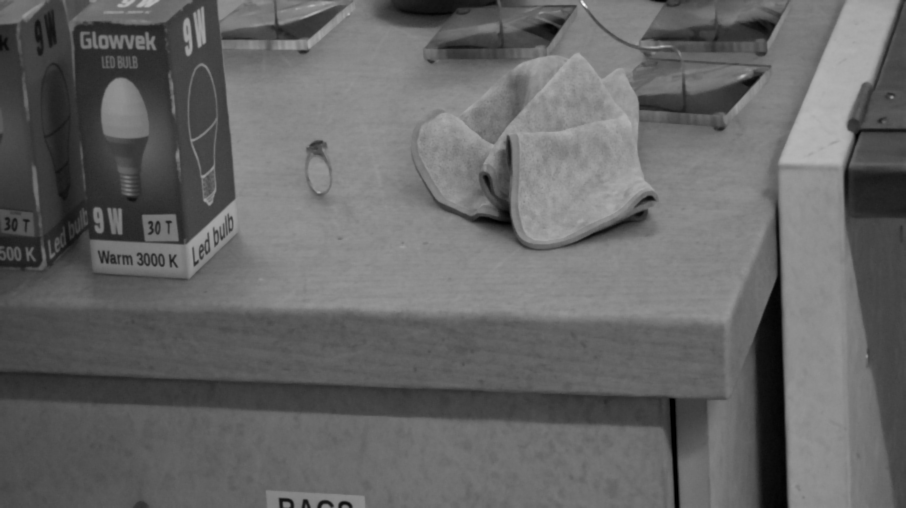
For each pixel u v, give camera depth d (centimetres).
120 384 133.7
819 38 158.1
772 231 132.0
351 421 129.7
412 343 125.6
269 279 131.0
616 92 139.5
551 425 126.1
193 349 129.7
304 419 130.6
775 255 133.0
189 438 133.2
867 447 142.4
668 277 125.3
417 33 168.6
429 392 127.8
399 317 125.4
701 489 126.0
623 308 122.4
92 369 132.1
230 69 166.0
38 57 134.5
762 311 129.2
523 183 132.7
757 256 127.6
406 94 156.8
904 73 142.9
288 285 130.0
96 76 131.1
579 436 125.8
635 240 130.3
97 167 132.5
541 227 132.1
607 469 125.8
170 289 131.3
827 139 134.2
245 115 156.6
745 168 138.2
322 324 126.9
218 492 133.5
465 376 125.1
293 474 131.7
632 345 121.8
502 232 133.5
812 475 135.8
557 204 133.2
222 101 135.2
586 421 125.4
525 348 123.6
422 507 129.8
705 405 124.7
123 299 130.8
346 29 171.4
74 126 138.7
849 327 134.1
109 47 130.3
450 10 171.5
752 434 137.7
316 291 128.8
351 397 129.3
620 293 124.1
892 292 153.5
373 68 162.5
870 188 130.4
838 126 135.9
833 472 135.3
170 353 130.2
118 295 131.3
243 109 157.8
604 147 135.2
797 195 131.8
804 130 135.9
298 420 130.7
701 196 135.0
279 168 146.8
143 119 130.6
